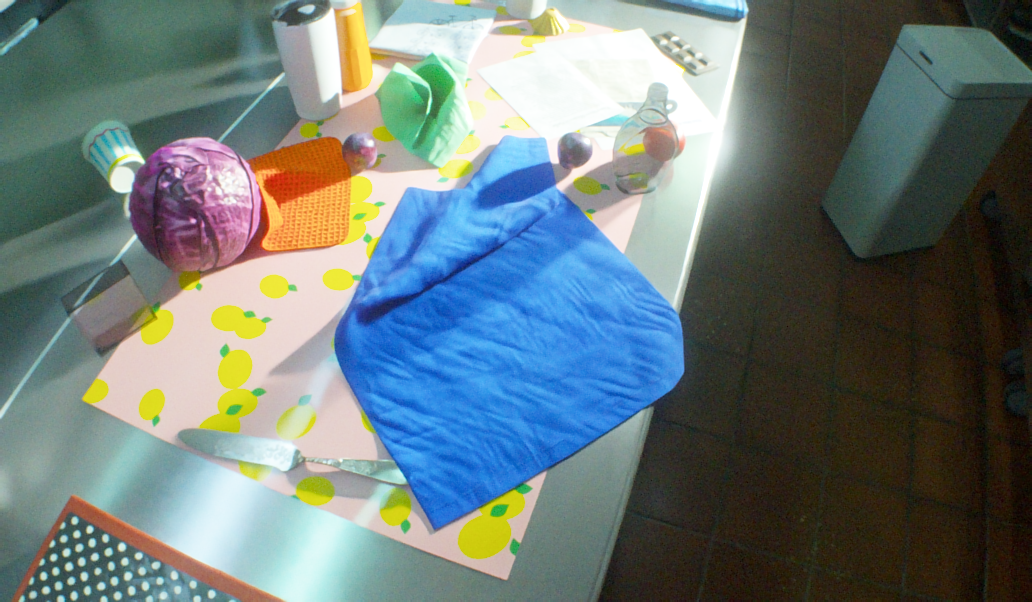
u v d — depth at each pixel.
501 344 0.774
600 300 0.816
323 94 0.958
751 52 2.668
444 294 0.811
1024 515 1.516
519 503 0.668
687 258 0.867
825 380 1.746
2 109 1.026
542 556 0.638
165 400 0.712
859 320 1.869
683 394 1.706
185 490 0.654
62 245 0.839
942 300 1.932
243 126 0.988
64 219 0.868
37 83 1.070
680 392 1.709
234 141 0.967
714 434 1.643
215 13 1.195
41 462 0.656
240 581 0.564
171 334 0.763
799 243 2.033
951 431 1.663
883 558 1.458
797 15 2.908
